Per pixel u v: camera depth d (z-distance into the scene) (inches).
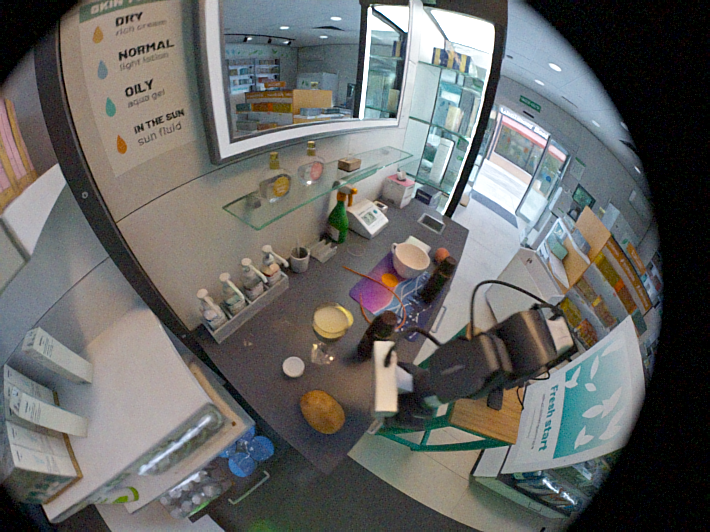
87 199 6.82
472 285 72.70
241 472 22.28
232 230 18.56
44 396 6.59
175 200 12.78
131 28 2.90
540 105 51.97
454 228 34.53
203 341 20.53
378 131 26.01
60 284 8.18
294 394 17.63
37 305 6.87
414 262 26.72
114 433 8.05
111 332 12.52
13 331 5.17
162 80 6.82
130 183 9.55
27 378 5.64
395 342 8.03
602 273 23.94
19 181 2.39
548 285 41.78
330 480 36.18
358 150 25.45
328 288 25.04
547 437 16.15
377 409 7.75
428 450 32.05
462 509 24.76
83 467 5.66
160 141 9.44
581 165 48.26
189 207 13.99
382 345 9.87
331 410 14.62
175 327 16.89
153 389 10.42
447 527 22.24
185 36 5.44
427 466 35.75
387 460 38.39
